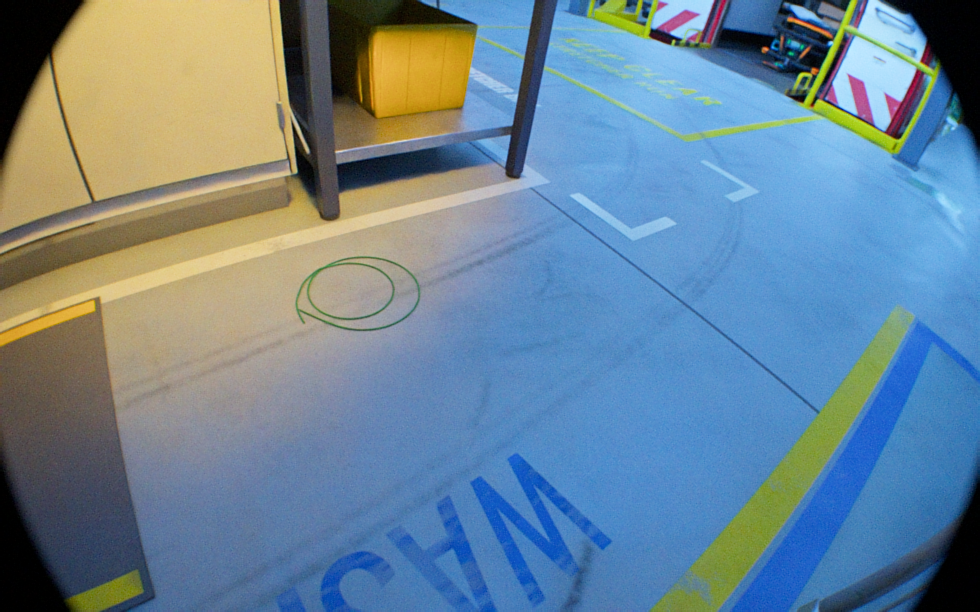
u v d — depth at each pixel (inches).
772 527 24.27
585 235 43.79
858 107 116.19
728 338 35.80
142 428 22.98
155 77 25.58
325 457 23.78
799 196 61.00
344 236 38.01
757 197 57.70
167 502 20.51
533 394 28.91
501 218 43.78
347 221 39.61
